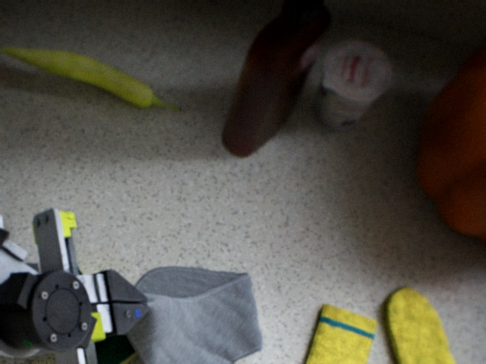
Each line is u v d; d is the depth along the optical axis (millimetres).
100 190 984
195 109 1021
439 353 951
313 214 995
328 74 958
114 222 975
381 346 958
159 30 1046
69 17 1042
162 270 962
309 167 1011
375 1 1032
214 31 1051
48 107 1008
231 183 998
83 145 998
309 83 1041
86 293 690
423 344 951
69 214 813
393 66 1055
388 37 1066
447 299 978
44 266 804
